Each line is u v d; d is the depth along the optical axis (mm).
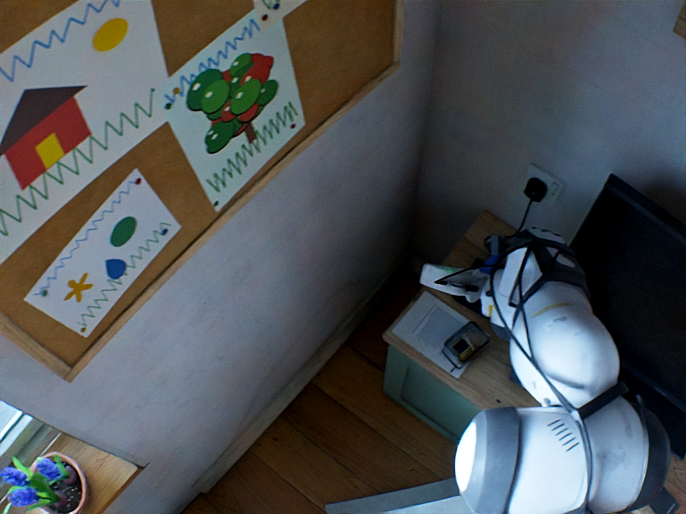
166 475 1202
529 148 1099
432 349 1175
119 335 756
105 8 418
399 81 1035
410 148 1289
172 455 1164
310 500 1495
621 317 969
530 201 1173
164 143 599
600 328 497
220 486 1507
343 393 1653
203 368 1050
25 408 639
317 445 1580
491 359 1160
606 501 411
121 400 853
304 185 973
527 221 1278
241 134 710
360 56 835
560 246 731
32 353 576
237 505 1478
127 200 598
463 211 1435
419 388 1339
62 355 638
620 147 918
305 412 1625
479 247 1299
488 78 1035
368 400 1641
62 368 643
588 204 1088
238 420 1400
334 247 1257
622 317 967
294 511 1471
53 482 874
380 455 1554
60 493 942
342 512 1457
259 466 1540
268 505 1479
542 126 1028
